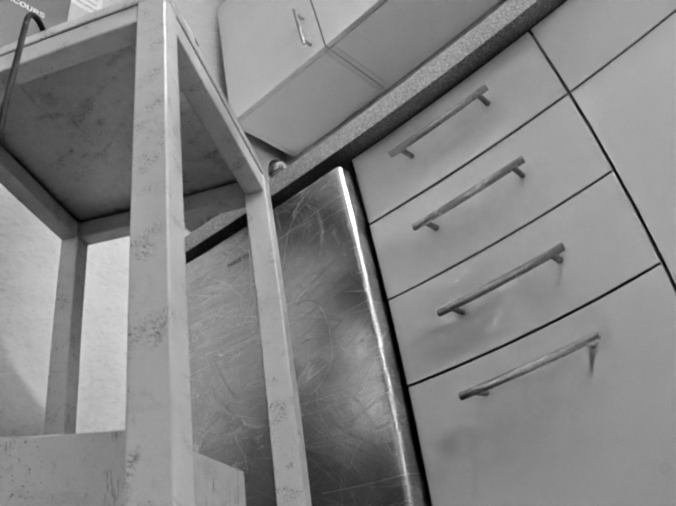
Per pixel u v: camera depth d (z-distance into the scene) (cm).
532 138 78.1
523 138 79.4
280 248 105.5
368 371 77.9
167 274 42.0
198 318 114.1
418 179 92.4
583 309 60.6
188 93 74.1
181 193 50.6
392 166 98.3
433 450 66.7
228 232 123.2
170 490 30.7
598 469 48.7
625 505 43.9
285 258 103.3
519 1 85.8
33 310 113.6
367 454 70.4
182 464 32.9
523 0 85.2
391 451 67.9
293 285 98.5
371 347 79.6
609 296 58.6
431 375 73.3
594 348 57.0
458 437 65.0
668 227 56.0
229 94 202.9
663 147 60.7
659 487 42.1
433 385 72.2
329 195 102.0
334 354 84.3
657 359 50.0
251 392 93.3
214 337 107.7
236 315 106.0
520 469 56.1
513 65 86.4
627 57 69.9
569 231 67.1
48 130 83.1
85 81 76.7
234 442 90.1
